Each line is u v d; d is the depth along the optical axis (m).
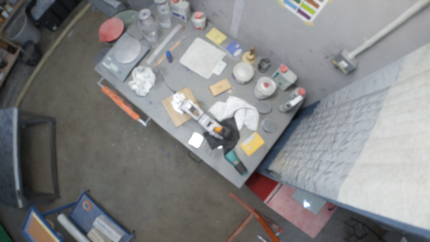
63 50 2.330
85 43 2.333
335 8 0.627
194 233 2.130
